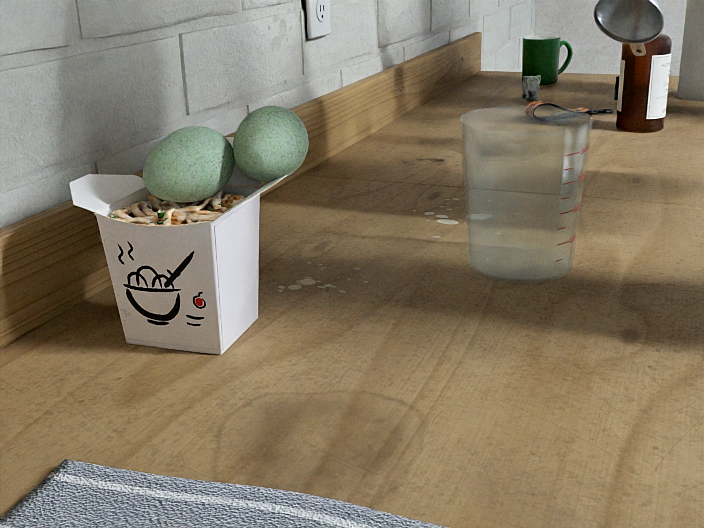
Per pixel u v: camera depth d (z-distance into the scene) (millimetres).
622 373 622
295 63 1174
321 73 1266
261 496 489
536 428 557
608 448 533
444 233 929
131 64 841
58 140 758
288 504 482
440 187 1100
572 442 540
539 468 515
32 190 735
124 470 518
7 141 702
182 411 592
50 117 746
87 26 778
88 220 776
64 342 702
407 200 1051
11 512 483
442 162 1222
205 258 635
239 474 519
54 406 604
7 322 696
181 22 917
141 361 665
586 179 1114
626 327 694
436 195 1067
